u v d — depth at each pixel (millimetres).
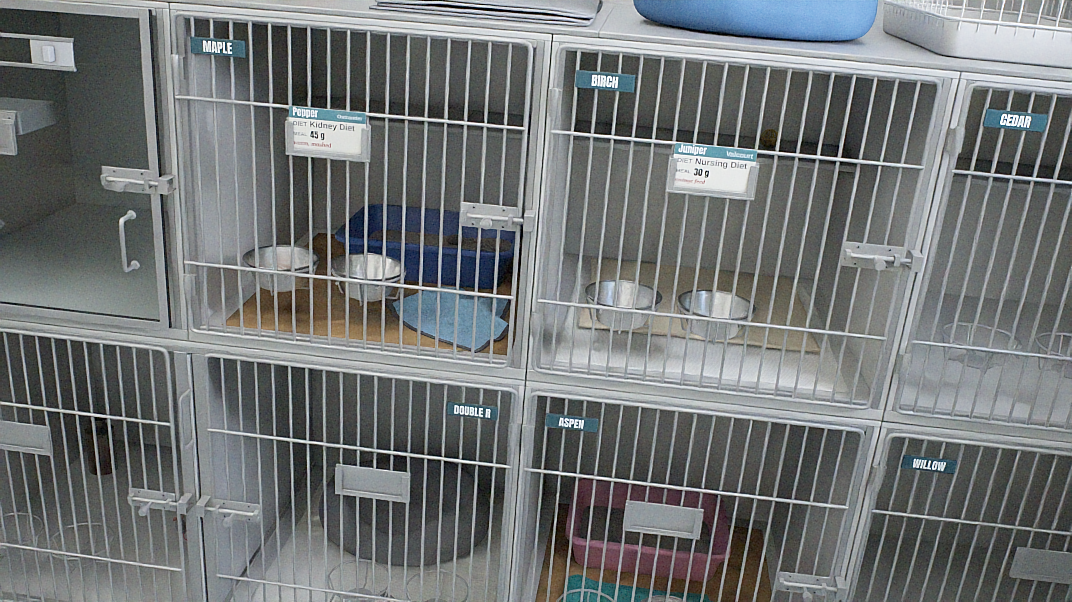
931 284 2227
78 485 2415
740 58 1456
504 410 2467
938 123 1456
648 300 1712
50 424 2384
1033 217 2146
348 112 1527
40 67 1558
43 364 2326
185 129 1592
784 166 2169
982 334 2002
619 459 2480
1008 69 1418
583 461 2494
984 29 1485
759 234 2231
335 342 1702
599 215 2257
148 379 2553
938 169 1481
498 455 2515
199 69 1633
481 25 1480
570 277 2142
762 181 2186
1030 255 2177
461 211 1558
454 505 2371
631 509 1725
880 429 1648
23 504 2303
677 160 1497
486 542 2322
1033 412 1667
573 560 2283
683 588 2214
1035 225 2152
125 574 1924
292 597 2081
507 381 1691
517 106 2188
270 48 1515
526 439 1707
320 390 2506
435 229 2240
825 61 1443
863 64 1438
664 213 1538
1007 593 2280
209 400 1758
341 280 1635
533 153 1542
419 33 1479
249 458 2099
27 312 1729
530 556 2248
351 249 2019
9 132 1600
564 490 2531
